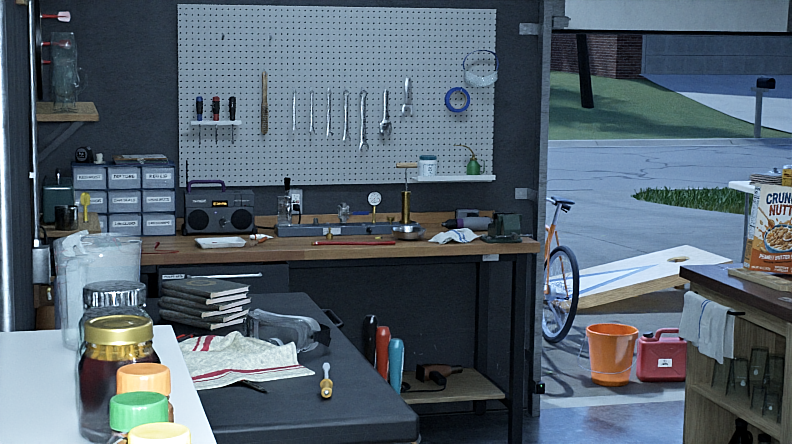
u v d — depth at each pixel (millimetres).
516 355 5563
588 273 8821
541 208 5948
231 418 2538
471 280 6072
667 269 8600
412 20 5801
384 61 5796
